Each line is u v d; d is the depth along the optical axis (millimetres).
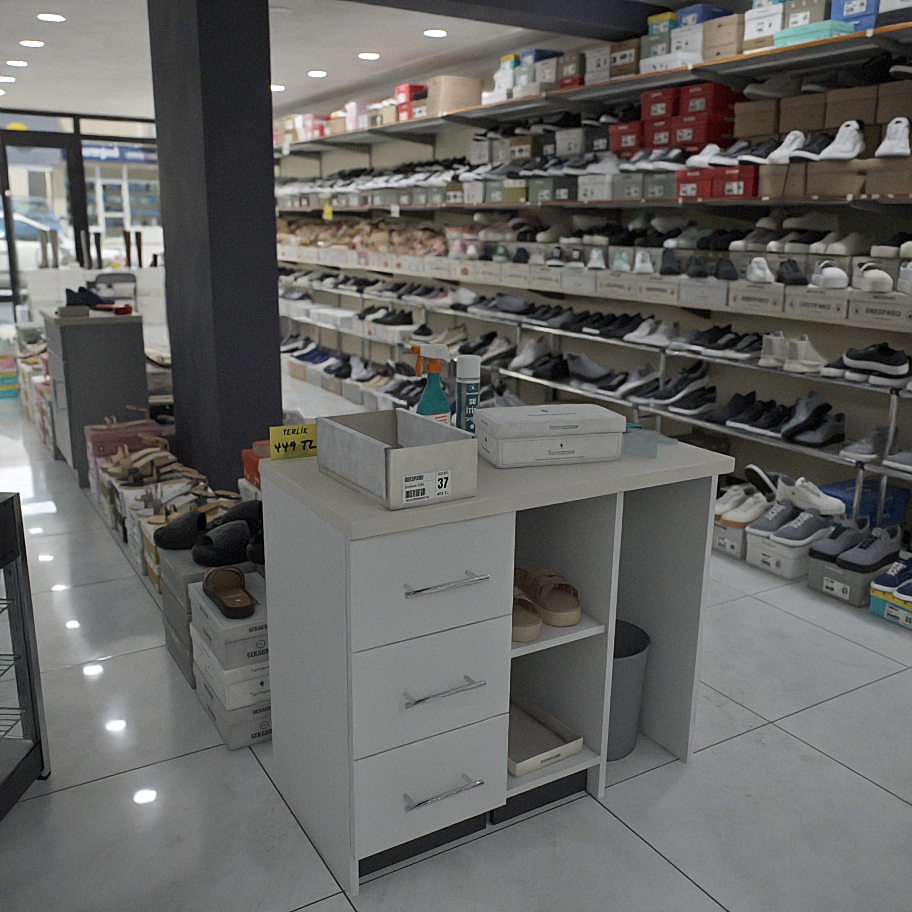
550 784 1948
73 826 1862
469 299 5764
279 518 1774
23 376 5632
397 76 7380
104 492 3701
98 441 3904
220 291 3534
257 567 2402
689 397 4134
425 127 6855
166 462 3663
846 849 1832
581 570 1934
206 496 3133
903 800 1995
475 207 6135
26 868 1740
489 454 1823
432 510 1529
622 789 2015
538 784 1872
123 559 3329
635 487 1769
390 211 7311
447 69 6961
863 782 2056
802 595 3104
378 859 1743
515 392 5898
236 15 3335
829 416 3580
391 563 1534
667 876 1747
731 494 3533
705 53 4388
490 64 6539
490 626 1680
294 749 1865
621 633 2228
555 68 5379
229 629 2055
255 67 3412
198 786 2001
